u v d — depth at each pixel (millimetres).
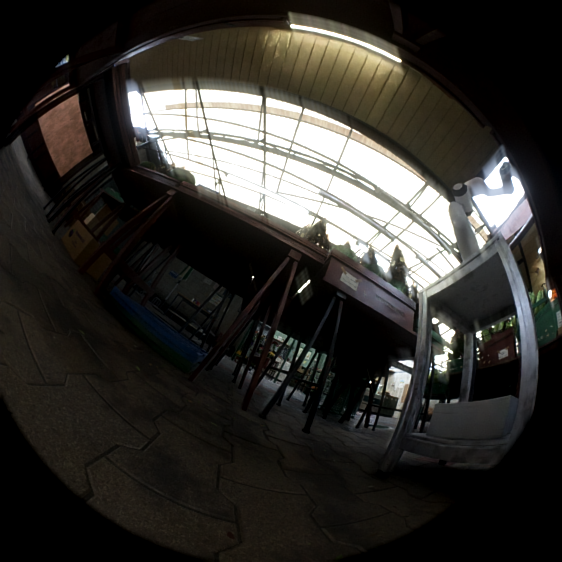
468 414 129
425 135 884
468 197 497
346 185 2488
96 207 3016
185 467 119
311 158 2357
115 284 1584
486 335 880
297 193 3243
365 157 1877
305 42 608
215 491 94
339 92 994
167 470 95
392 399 4517
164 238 1579
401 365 5159
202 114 2183
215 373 1069
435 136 820
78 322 266
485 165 592
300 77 991
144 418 179
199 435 232
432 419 224
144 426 159
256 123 2123
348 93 965
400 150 1200
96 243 804
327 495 123
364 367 1299
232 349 5296
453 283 357
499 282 245
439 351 827
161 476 78
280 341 7024
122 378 246
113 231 4043
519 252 668
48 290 205
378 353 1323
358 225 3152
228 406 526
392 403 4438
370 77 718
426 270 2948
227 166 3341
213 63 984
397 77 577
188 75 1150
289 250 973
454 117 524
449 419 173
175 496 56
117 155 851
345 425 985
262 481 150
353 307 936
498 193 337
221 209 959
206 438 234
